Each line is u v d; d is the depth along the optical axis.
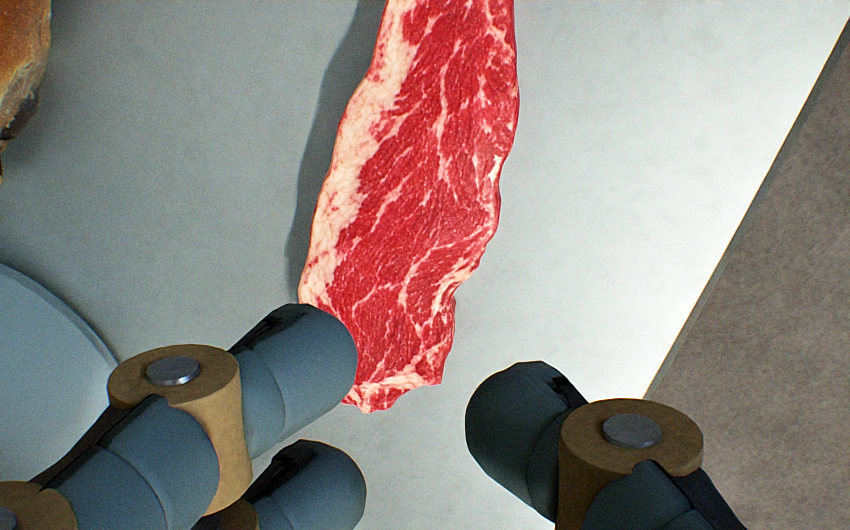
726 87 0.200
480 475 0.269
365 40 0.203
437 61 0.193
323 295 0.229
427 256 0.219
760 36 0.193
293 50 0.206
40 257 0.244
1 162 0.229
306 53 0.206
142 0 0.203
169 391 0.089
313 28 0.202
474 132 0.200
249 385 0.095
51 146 0.225
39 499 0.071
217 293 0.244
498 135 0.201
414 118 0.201
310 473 0.110
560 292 0.232
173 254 0.239
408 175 0.208
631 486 0.089
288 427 0.100
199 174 0.225
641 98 0.203
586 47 0.198
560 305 0.235
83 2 0.204
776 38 0.192
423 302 0.226
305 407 0.101
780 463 1.372
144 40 0.208
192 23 0.204
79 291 0.249
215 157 0.222
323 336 0.104
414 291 0.225
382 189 0.211
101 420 0.087
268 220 0.230
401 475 0.272
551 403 0.104
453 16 0.188
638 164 0.212
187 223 0.233
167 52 0.209
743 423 1.338
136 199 0.231
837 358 1.260
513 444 0.104
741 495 1.415
